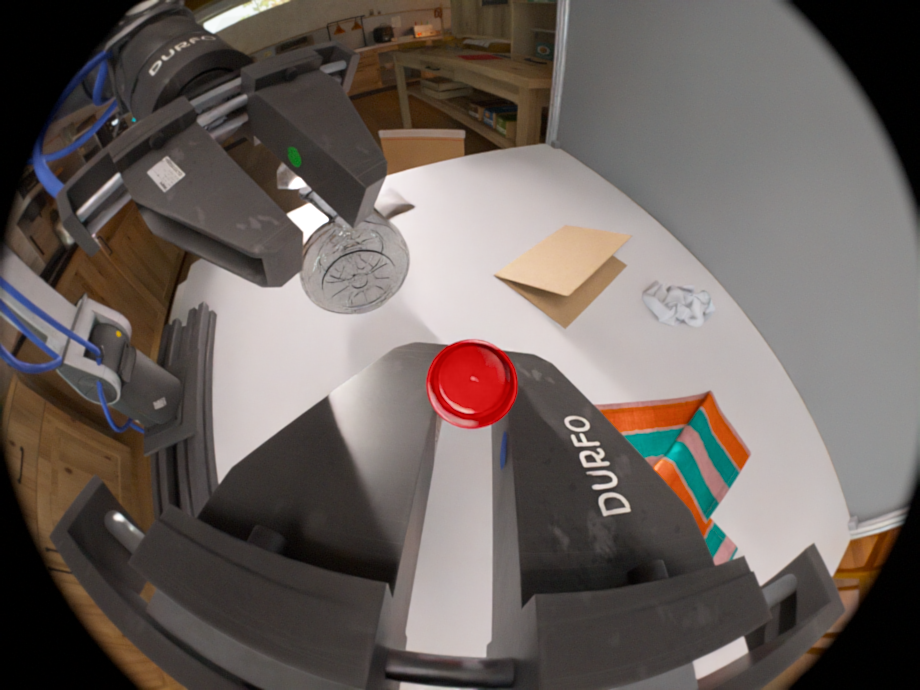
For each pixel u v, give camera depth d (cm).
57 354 10.3
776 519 21.4
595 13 32.1
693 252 45.0
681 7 18.3
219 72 6.3
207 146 6.3
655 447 29.1
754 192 28.2
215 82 6.5
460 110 168.7
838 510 18.0
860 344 17.1
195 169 6.1
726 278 40.0
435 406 6.2
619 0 25.9
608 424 6.4
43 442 31.7
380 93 365.4
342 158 8.6
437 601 22.5
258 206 7.0
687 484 25.6
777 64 12.5
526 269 41.0
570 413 6.7
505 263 44.0
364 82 338.0
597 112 49.3
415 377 7.5
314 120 8.4
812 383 26.9
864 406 16.6
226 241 6.5
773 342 33.7
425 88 197.6
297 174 10.1
